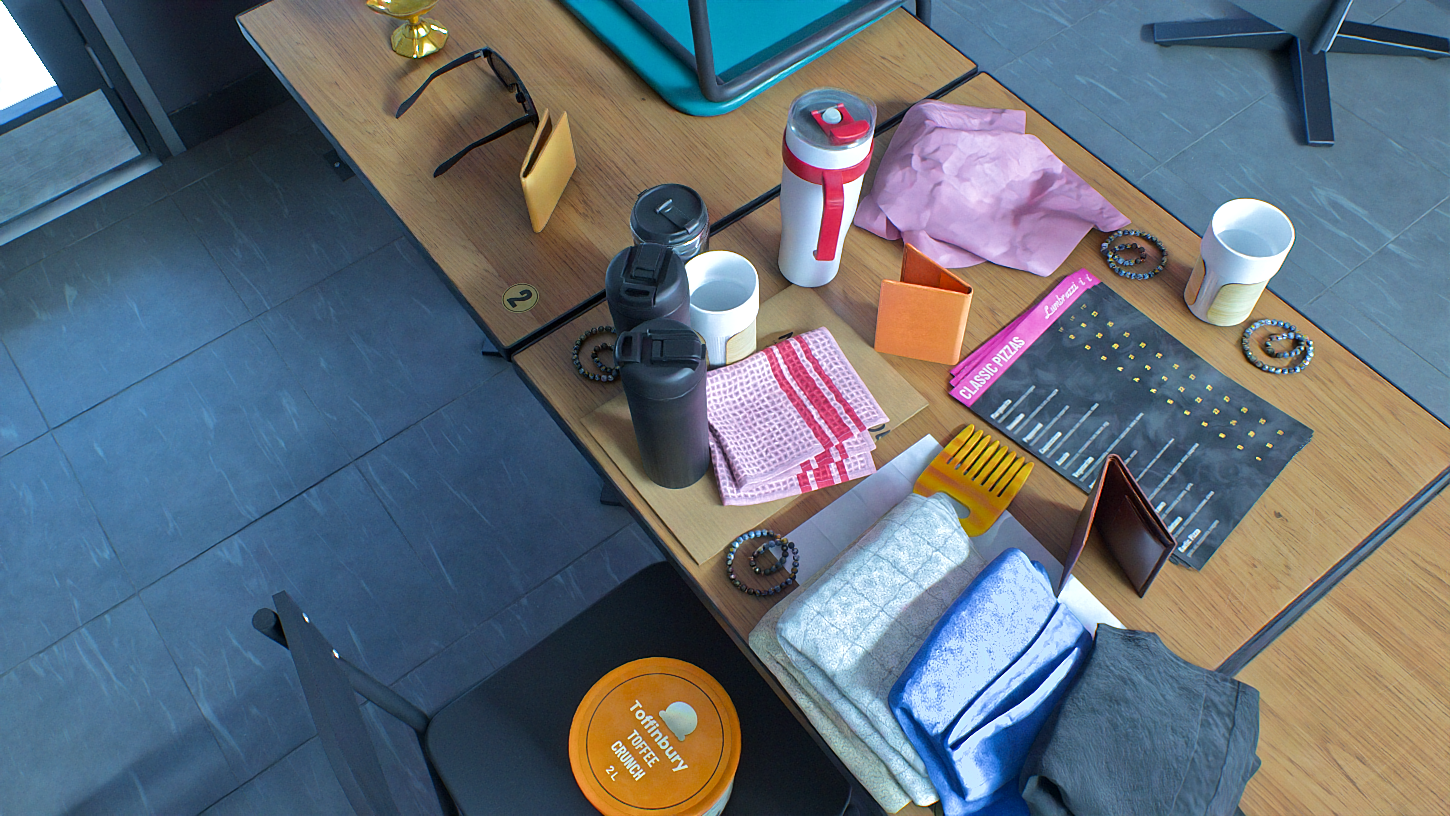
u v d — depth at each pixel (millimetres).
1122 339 1297
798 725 1383
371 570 2012
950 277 1207
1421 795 1038
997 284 1349
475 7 1634
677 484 1207
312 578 2008
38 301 2348
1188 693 1059
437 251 1407
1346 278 2252
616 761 1238
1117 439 1232
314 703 1039
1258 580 1149
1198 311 1304
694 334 1083
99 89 2367
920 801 1028
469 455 2123
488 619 1958
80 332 2303
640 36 1564
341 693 1149
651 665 1291
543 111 1523
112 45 2299
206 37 2411
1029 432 1240
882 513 1202
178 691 1912
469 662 1919
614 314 1133
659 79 1520
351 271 2357
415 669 1917
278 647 1945
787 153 1206
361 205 2448
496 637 1939
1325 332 1296
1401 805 1034
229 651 1945
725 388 1251
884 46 1561
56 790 1836
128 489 2114
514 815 1342
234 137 2566
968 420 1256
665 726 1255
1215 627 1125
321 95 1554
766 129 1490
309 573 2013
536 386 1301
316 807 1806
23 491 2121
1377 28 2535
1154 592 1146
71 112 2363
